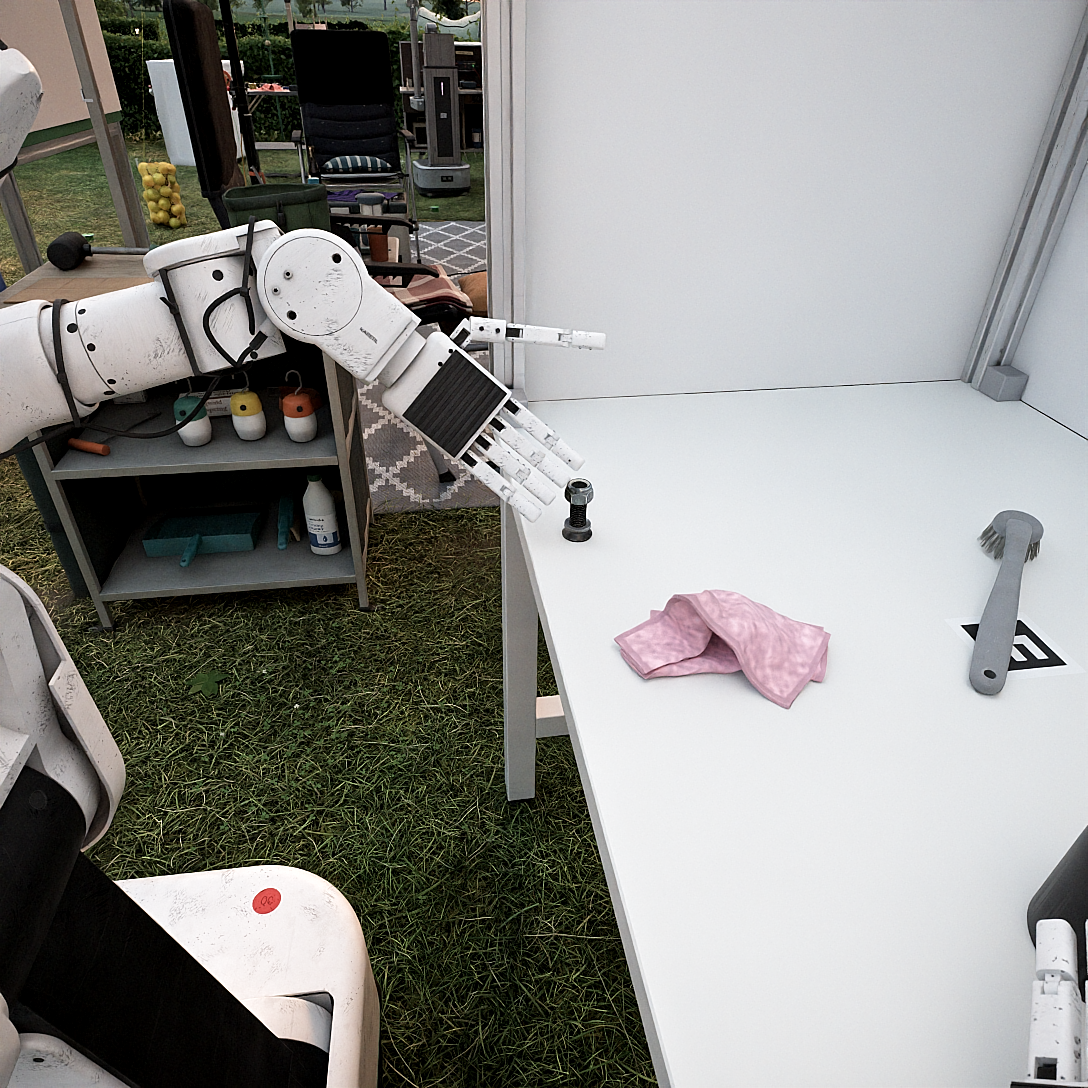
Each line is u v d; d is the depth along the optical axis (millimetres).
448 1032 1062
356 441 1852
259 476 2010
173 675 1628
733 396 1027
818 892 433
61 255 1540
